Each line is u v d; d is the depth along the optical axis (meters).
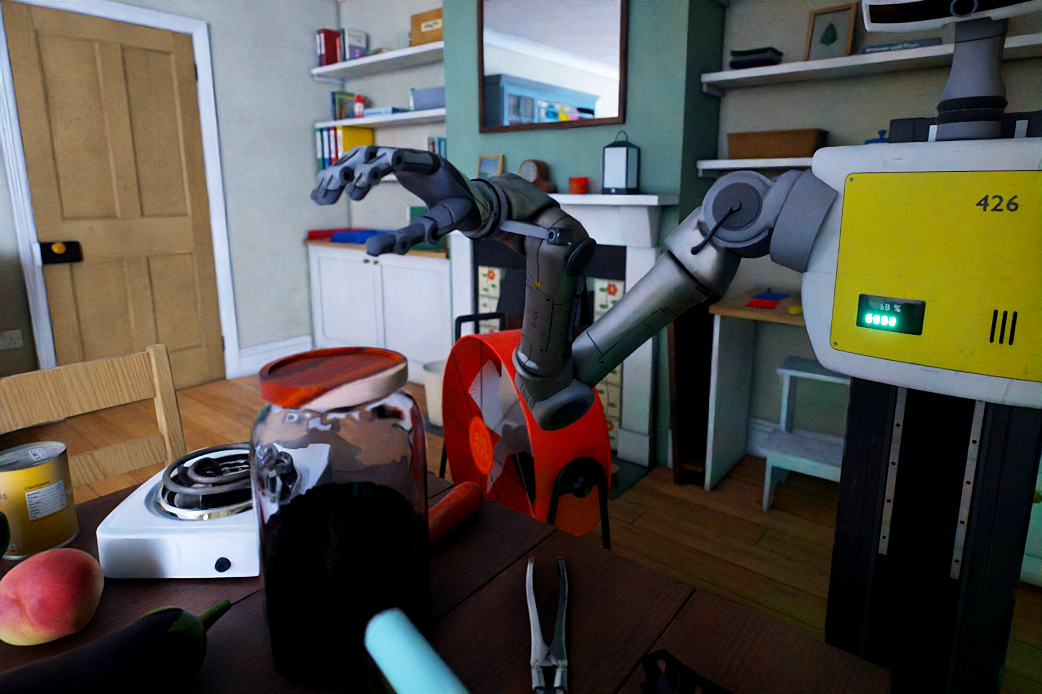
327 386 0.454
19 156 2.778
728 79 2.274
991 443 0.799
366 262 3.582
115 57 3.035
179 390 3.473
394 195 3.909
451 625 0.570
